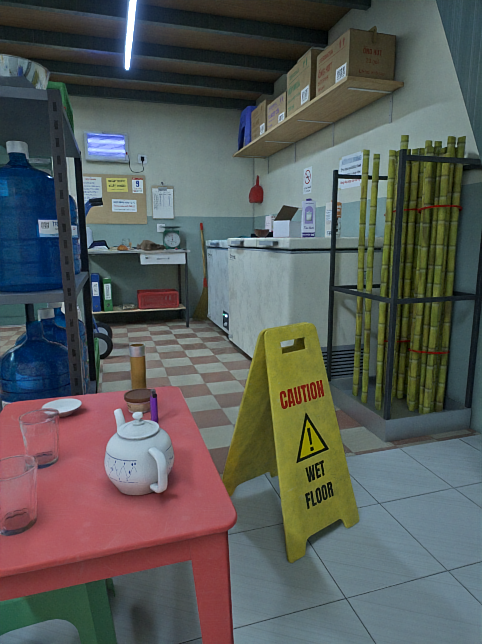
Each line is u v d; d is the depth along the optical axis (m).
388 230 1.918
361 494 1.459
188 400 2.313
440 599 1.034
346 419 2.060
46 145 1.847
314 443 1.246
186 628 0.961
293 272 2.215
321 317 2.306
